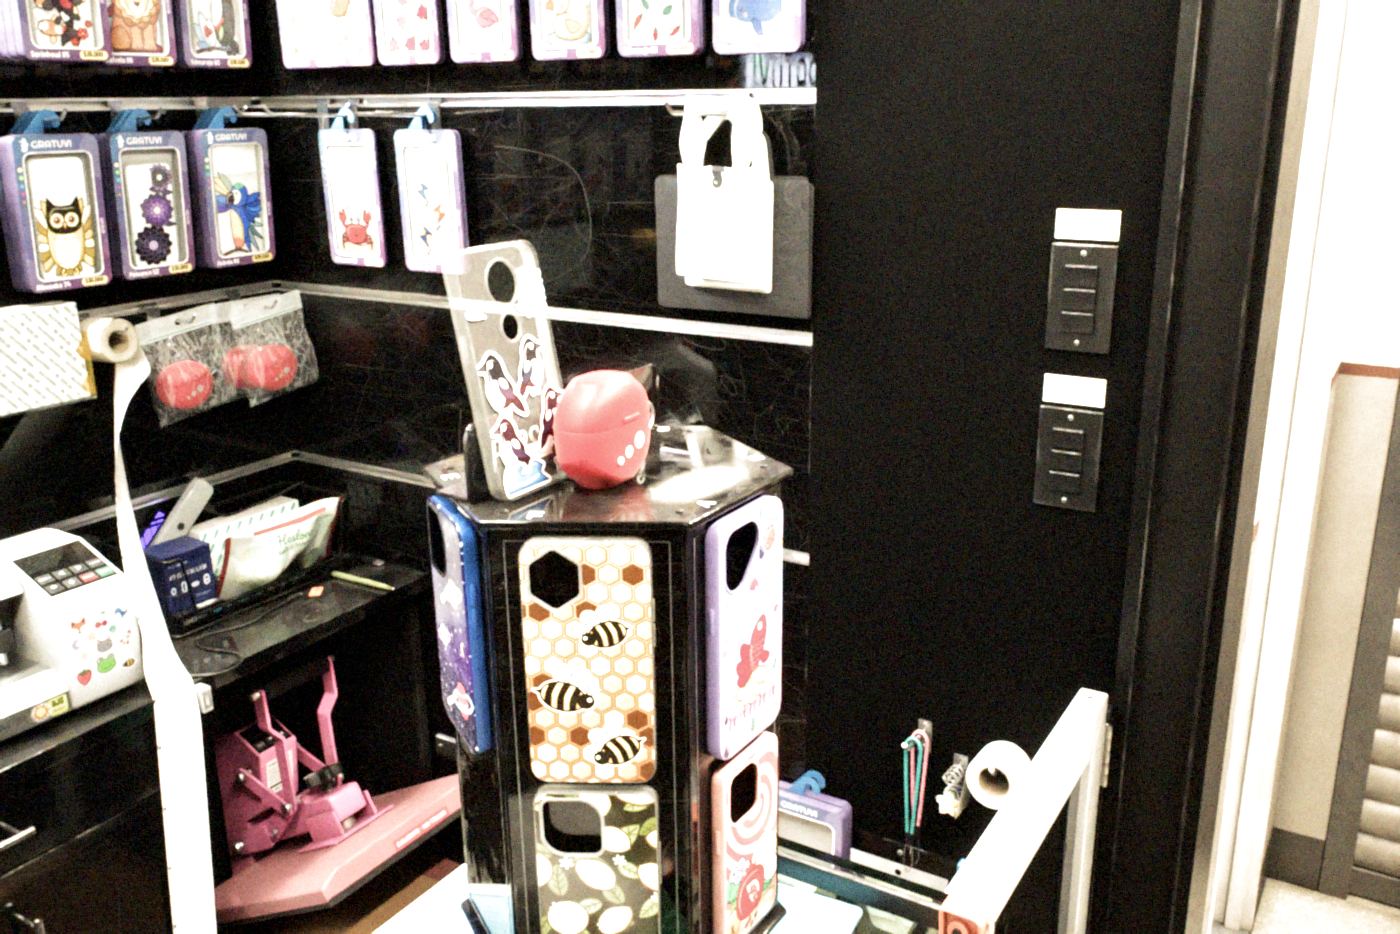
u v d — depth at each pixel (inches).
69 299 66.54
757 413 61.33
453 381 71.95
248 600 73.20
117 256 66.86
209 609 69.22
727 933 31.57
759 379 60.75
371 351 74.99
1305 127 50.35
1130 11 47.52
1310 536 88.59
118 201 65.80
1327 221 79.65
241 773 74.54
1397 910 97.73
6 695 57.09
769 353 60.07
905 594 59.49
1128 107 48.45
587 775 29.11
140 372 68.13
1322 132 78.91
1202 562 50.61
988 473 55.58
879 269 55.85
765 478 30.33
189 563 68.95
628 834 29.52
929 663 59.77
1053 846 49.91
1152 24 47.23
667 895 30.50
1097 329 51.11
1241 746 92.03
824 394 59.03
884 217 55.07
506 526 27.50
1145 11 47.24
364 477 78.33
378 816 73.53
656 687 28.82
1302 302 82.08
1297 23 43.99
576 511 28.07
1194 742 52.44
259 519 76.77
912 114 53.17
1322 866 99.31
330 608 71.91
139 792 61.85
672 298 61.26
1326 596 93.79
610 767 29.01
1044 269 51.86
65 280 63.92
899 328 56.07
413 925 36.75
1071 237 50.90
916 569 58.82
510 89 64.29
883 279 55.87
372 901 76.32
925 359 55.79
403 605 78.20
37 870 57.67
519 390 28.92
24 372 62.88
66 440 67.56
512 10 61.81
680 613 28.23
